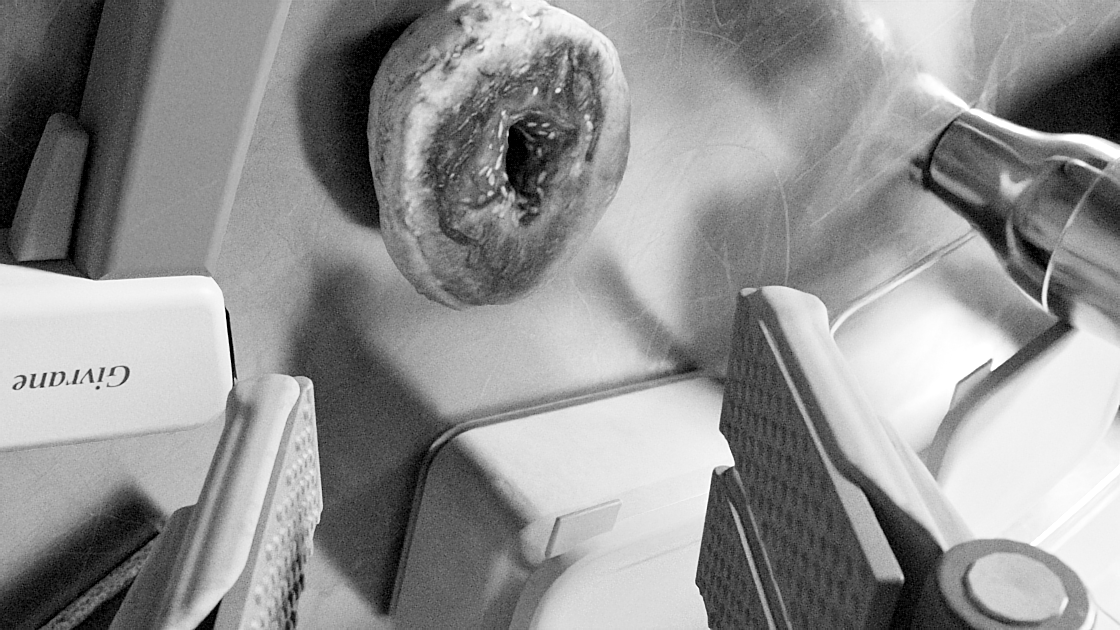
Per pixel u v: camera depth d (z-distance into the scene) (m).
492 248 0.330
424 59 0.291
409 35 0.296
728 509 0.182
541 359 0.426
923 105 0.496
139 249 0.255
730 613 0.179
